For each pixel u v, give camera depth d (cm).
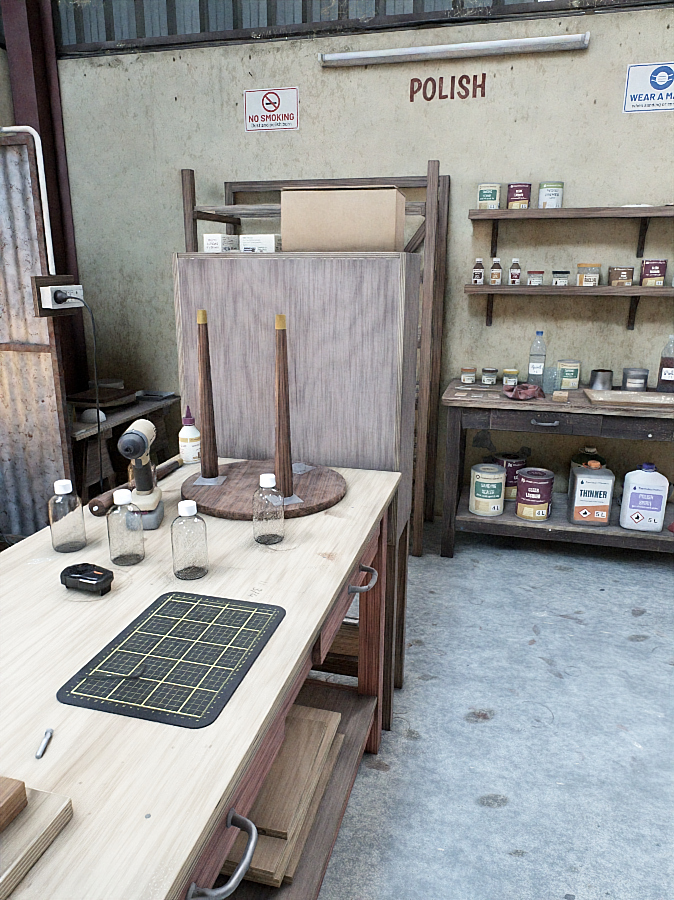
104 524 138.1
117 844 61.7
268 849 128.8
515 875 152.1
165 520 140.4
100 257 382.5
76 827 63.5
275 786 142.0
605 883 150.3
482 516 312.0
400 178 320.1
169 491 158.5
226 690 83.7
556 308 325.7
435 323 334.2
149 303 382.2
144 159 360.0
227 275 173.6
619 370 325.8
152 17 348.8
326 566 119.2
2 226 265.6
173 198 361.6
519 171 313.8
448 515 312.9
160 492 139.8
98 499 141.2
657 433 279.6
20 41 338.8
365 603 177.2
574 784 179.0
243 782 79.4
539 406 285.6
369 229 164.8
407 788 177.4
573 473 300.2
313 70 325.6
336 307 168.4
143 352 391.7
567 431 287.3
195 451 180.0
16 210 262.1
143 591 109.7
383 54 308.1
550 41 289.5
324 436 178.7
